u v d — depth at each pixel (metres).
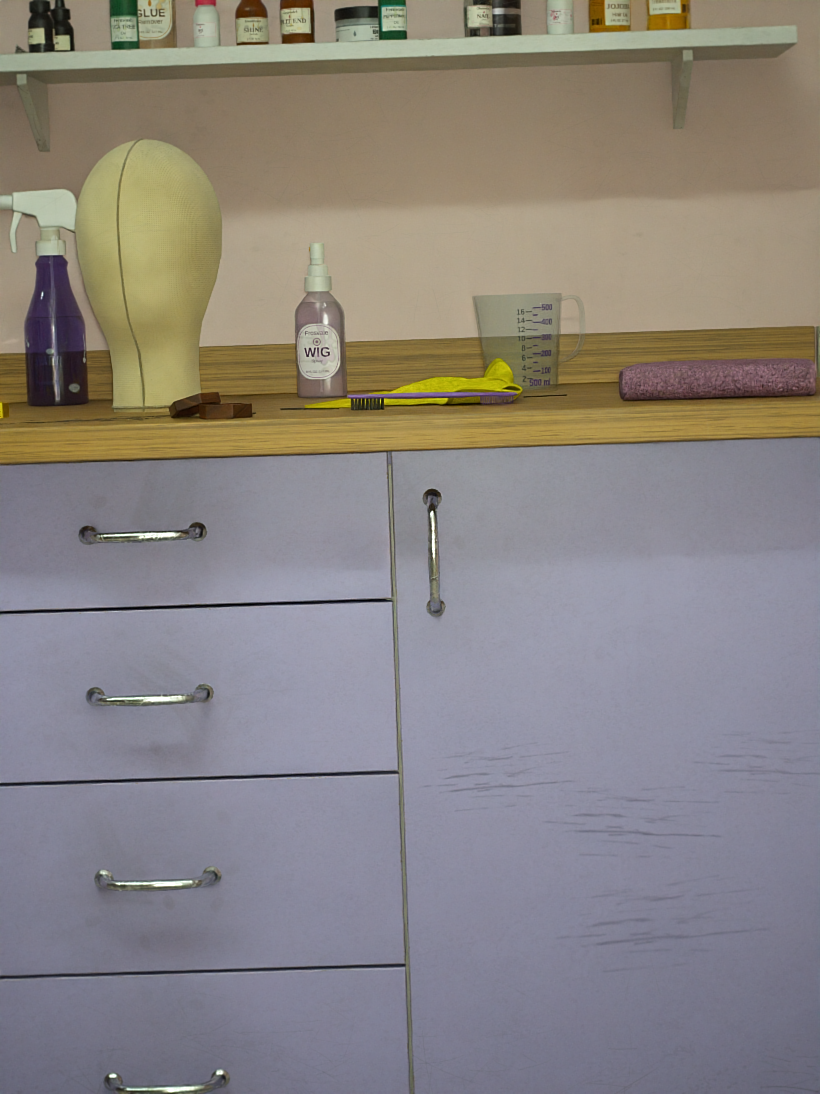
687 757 2.753
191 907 2.774
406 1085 2.789
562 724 2.751
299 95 3.272
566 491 2.729
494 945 2.774
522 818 2.761
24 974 2.783
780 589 2.735
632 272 3.286
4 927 2.779
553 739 2.753
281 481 2.732
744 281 3.285
